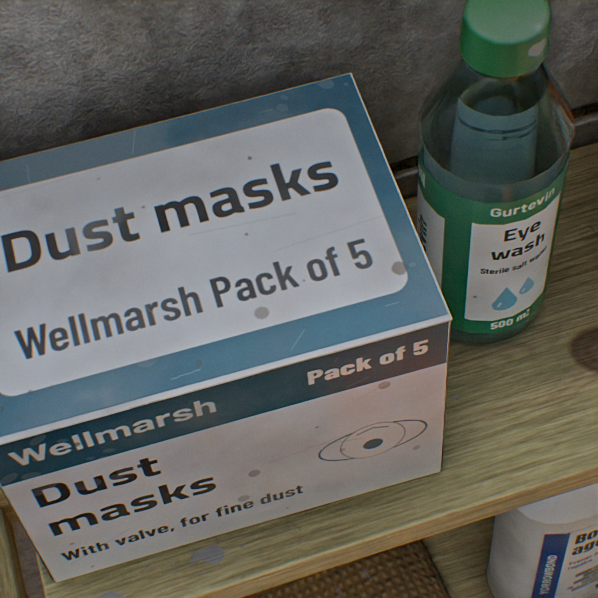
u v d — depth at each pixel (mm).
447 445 604
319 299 496
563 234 662
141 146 542
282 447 537
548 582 858
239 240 514
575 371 620
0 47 525
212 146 540
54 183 535
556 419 608
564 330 632
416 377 520
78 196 530
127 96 567
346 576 927
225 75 574
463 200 538
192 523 571
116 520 549
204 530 580
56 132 571
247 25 555
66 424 476
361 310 493
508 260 569
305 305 495
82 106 564
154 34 543
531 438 603
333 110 545
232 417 506
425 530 594
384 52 593
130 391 481
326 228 514
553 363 623
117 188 531
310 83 554
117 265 511
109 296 504
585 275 648
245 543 586
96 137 581
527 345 629
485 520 958
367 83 606
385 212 516
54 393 483
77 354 491
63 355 491
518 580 865
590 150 689
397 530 585
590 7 612
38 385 485
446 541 952
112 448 501
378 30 581
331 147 535
